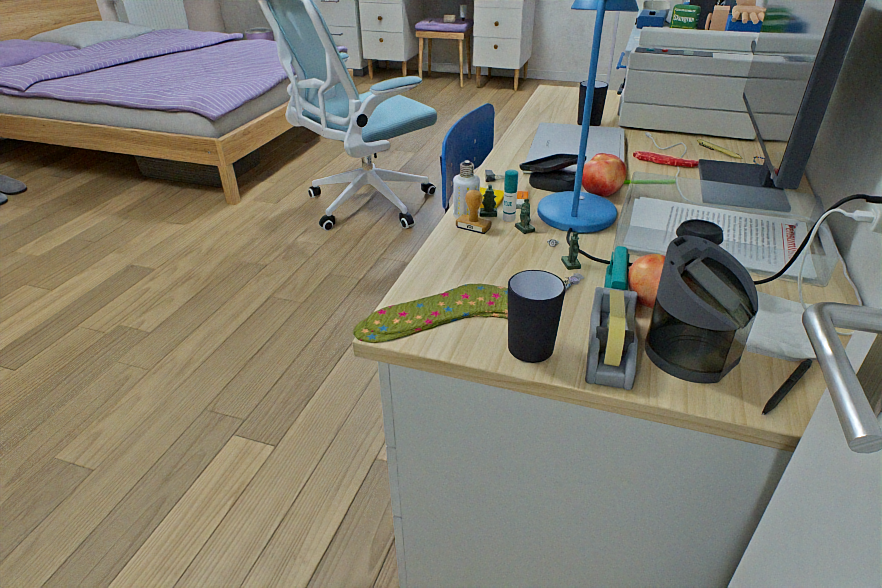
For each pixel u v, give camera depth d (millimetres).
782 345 797
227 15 5376
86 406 1752
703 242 750
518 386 762
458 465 906
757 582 575
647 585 919
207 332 2044
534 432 813
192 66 3232
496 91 4501
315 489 1498
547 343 756
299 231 2653
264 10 2364
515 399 790
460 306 873
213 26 5315
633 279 847
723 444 719
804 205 1153
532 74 4785
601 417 759
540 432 810
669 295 712
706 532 812
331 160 3362
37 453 1605
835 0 808
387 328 831
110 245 2565
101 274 2367
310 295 2226
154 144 2832
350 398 1767
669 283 708
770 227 1062
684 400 715
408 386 844
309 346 1974
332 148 3522
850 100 1097
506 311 862
